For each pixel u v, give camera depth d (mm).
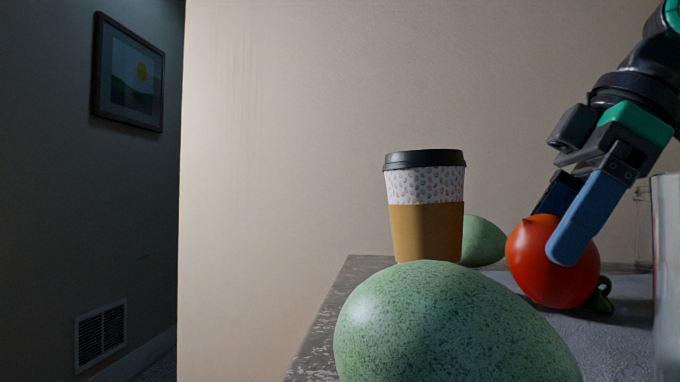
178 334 633
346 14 612
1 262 1457
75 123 1821
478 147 594
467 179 595
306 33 617
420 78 602
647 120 252
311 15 616
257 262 622
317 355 217
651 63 272
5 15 1437
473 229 466
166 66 2597
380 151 607
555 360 111
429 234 314
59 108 1722
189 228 632
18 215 1529
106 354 2045
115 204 2126
